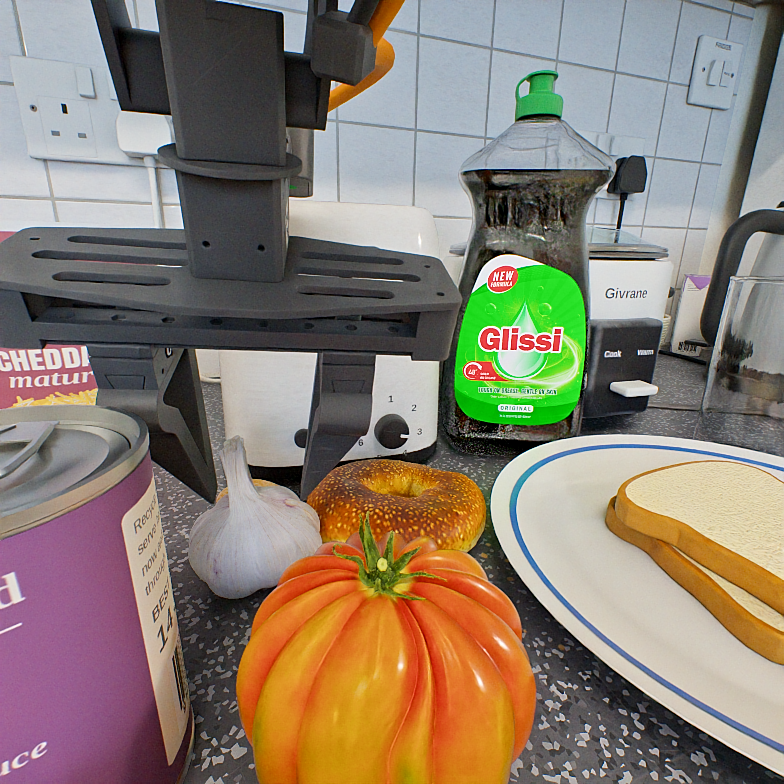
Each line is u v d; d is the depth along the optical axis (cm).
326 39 10.5
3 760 9.2
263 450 29.6
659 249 38.5
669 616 19.3
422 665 11.0
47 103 42.7
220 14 10.3
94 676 10.2
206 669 17.3
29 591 8.8
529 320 32.4
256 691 12.2
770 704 15.4
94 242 15.8
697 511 22.5
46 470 10.8
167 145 13.0
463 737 10.5
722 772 14.2
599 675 17.4
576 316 32.0
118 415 13.4
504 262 31.4
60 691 9.6
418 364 30.9
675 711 13.8
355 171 54.8
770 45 71.0
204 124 11.5
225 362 29.5
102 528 9.9
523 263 31.3
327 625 11.6
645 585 21.1
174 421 16.7
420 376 31.3
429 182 58.3
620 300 37.2
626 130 65.8
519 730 12.2
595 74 61.6
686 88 67.1
